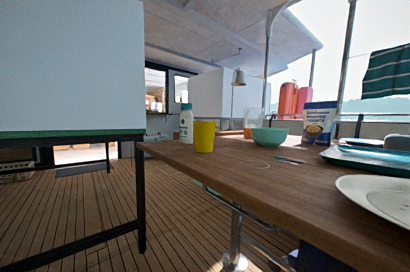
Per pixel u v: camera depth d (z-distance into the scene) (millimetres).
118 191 1757
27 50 572
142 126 854
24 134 596
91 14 669
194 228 1194
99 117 730
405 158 441
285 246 1044
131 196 1653
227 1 1595
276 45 2506
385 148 544
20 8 551
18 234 1093
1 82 544
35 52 584
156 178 2158
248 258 947
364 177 245
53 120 636
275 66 3482
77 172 2301
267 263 917
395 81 1067
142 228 950
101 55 707
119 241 1053
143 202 924
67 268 858
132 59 785
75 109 674
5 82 550
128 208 1435
